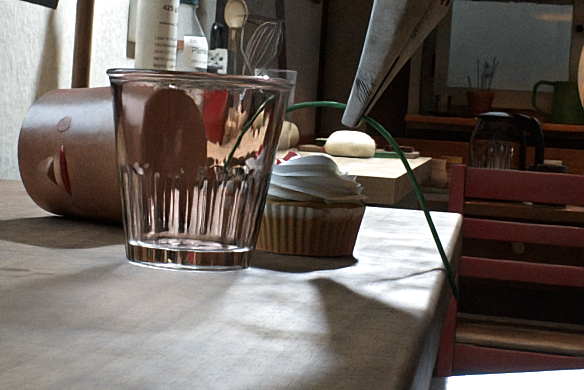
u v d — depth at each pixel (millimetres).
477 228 2893
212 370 358
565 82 4329
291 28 3767
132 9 2105
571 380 705
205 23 2659
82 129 736
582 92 756
